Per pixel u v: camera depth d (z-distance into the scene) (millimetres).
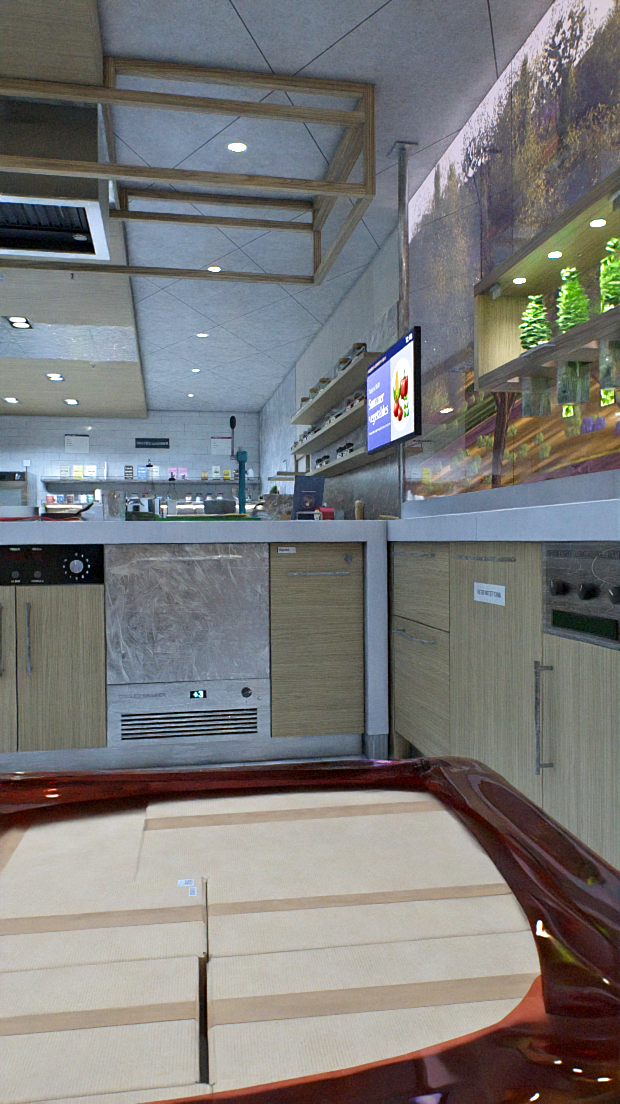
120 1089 499
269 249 4697
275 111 2928
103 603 2844
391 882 795
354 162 3306
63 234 3395
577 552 1657
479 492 3184
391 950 667
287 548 2968
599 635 1572
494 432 3043
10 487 9396
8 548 2780
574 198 2437
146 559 2825
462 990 604
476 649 2200
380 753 3019
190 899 758
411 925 709
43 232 3371
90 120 2948
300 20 2628
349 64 2874
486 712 2137
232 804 1046
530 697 1878
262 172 3712
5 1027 561
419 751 2910
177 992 605
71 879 838
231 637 2932
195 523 2872
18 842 939
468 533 2212
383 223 4324
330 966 643
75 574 2824
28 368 7362
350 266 5001
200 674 2913
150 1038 549
